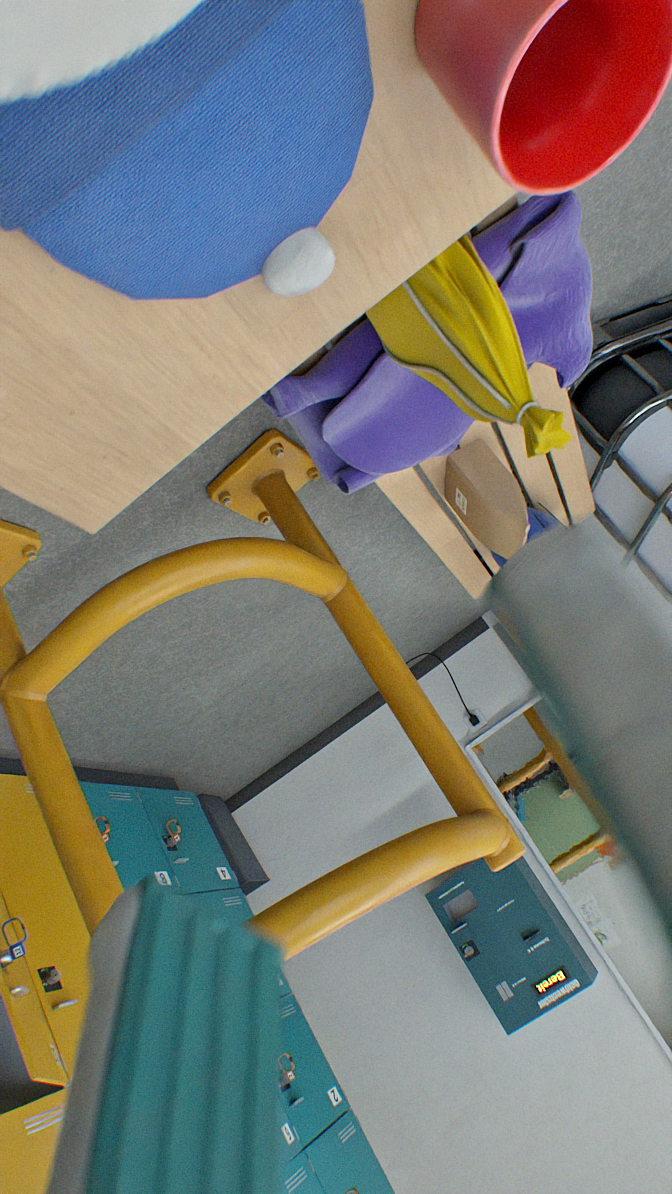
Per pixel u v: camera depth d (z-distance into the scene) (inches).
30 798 89.63
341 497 86.89
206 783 136.76
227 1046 3.61
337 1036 130.53
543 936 113.67
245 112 13.95
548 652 2.64
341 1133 97.66
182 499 73.23
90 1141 2.95
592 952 119.69
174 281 16.28
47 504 20.53
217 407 20.98
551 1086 116.70
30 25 3.93
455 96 14.32
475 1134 118.73
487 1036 121.99
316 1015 132.77
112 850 96.71
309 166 15.57
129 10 4.19
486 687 136.89
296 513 72.38
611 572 2.73
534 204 38.67
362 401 42.46
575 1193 111.58
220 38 12.55
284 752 144.62
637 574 2.94
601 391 82.66
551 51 15.87
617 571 2.74
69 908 83.33
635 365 81.06
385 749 140.72
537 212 39.11
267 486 73.96
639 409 78.23
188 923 3.99
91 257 14.95
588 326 46.51
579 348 46.57
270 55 13.37
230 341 19.36
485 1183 116.32
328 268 17.13
